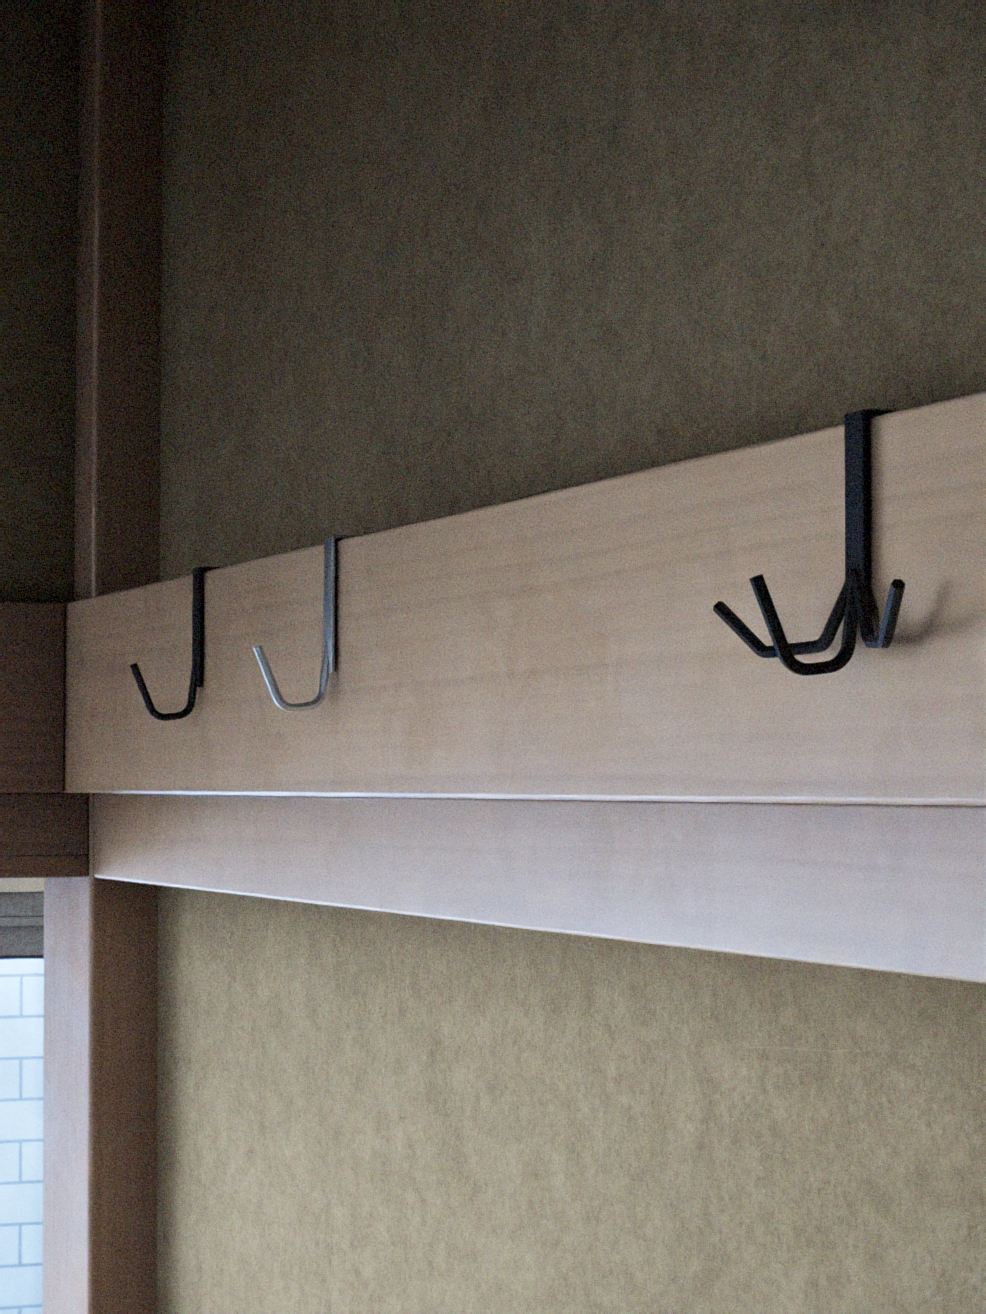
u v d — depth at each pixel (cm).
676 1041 97.3
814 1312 88.2
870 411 74.8
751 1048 92.3
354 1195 126.5
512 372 111.6
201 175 150.8
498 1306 111.2
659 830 90.7
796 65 90.7
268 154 140.4
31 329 158.4
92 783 147.3
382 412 124.9
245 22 144.2
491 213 113.8
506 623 97.2
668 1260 97.6
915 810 76.4
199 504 150.0
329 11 132.4
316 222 133.5
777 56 91.8
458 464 116.6
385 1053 123.2
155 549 156.7
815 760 77.3
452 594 101.8
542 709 94.3
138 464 156.5
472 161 115.8
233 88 145.9
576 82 106.4
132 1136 154.9
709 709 83.2
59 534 158.6
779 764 79.2
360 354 127.6
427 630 104.0
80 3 160.1
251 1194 140.0
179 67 155.1
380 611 108.5
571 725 92.1
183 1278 150.4
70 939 158.2
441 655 102.7
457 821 106.4
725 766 82.2
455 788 101.2
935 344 82.7
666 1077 98.0
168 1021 153.7
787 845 82.9
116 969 155.0
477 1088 113.6
